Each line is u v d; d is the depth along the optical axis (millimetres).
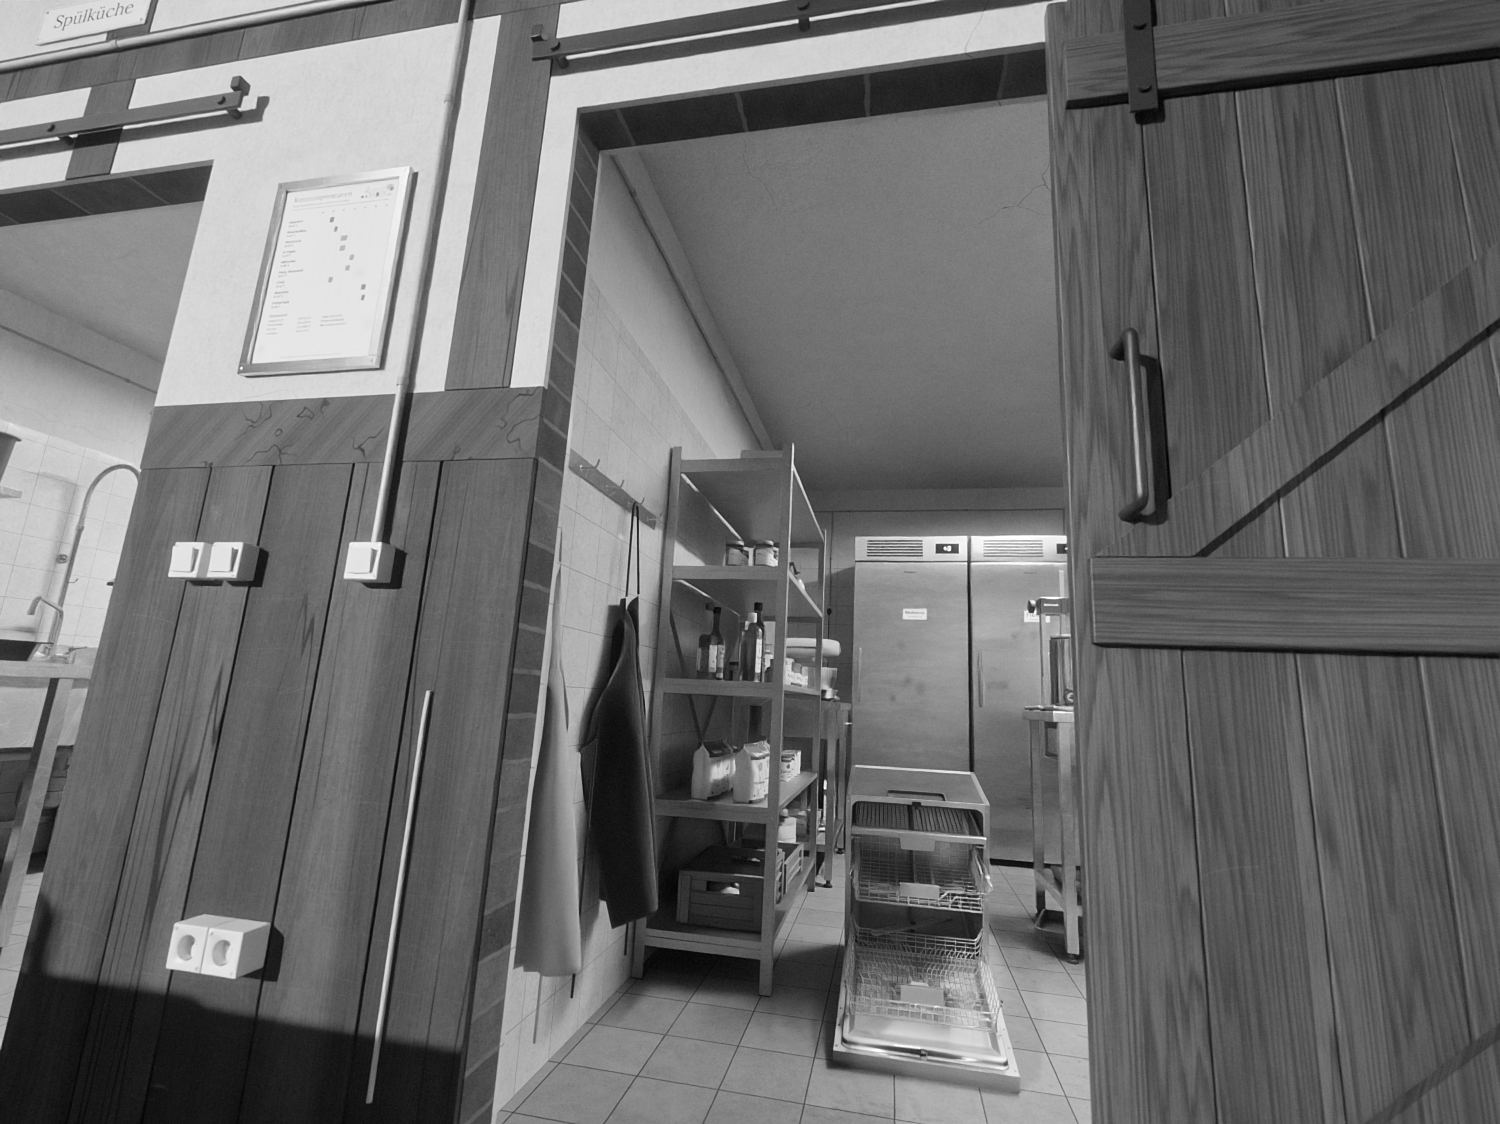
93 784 1209
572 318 1298
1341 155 959
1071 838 2429
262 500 1263
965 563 4158
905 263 2538
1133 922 818
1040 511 4939
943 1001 1781
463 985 1005
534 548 1169
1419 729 802
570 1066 1560
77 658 3269
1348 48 969
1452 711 798
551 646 1443
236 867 1118
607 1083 1499
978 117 1899
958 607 4111
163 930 1120
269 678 1181
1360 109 966
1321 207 950
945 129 1943
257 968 1060
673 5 1313
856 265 2563
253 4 1565
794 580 2425
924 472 4777
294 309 1334
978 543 4170
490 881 1049
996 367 3273
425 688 1118
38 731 2058
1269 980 780
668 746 2410
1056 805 3786
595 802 1761
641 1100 1442
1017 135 1952
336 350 1291
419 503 1194
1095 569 892
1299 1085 755
